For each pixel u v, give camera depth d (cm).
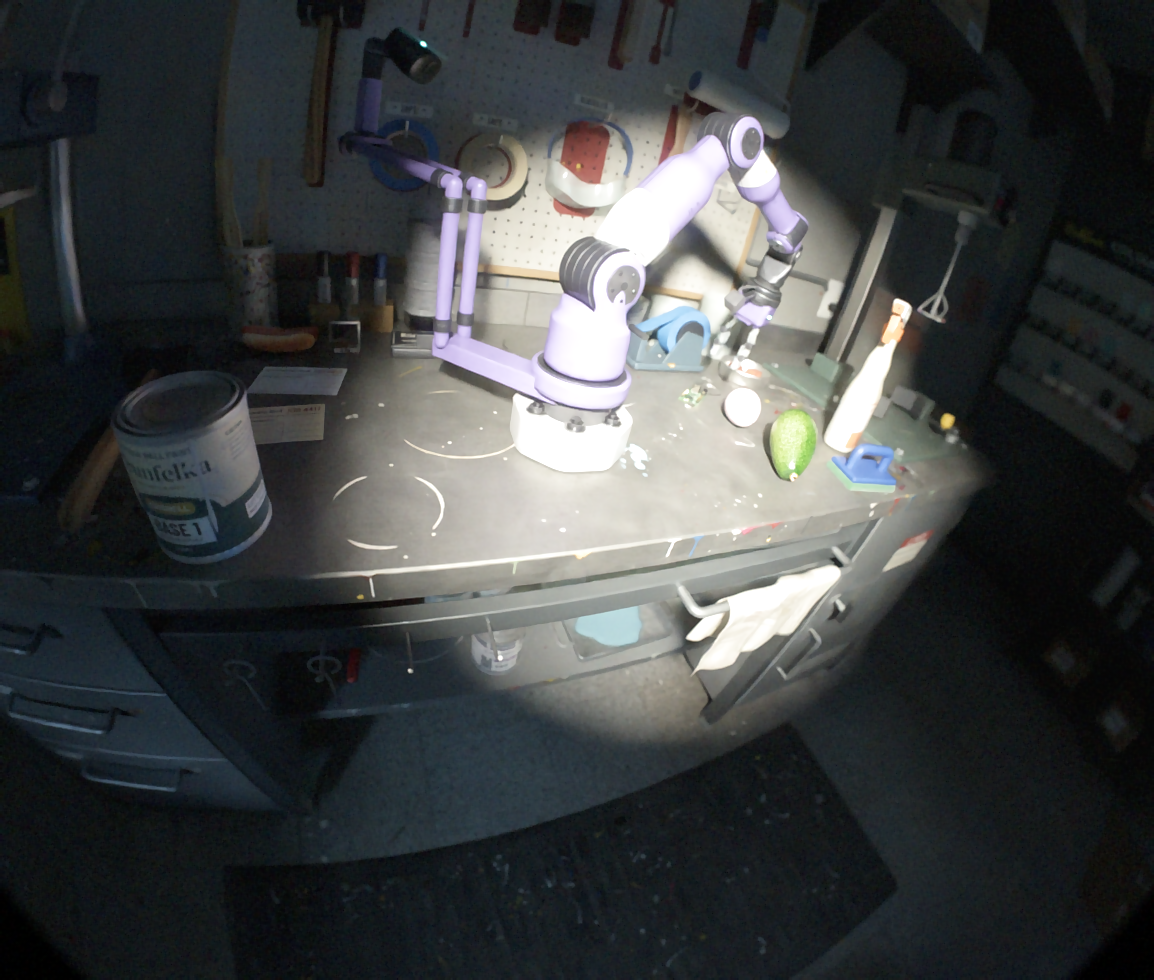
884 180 81.8
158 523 26.2
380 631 42.5
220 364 55.5
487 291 86.2
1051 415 159.2
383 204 70.3
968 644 146.6
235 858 56.4
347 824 72.1
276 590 30.8
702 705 115.9
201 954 34.2
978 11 56.4
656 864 76.4
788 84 79.0
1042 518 163.6
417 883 64.9
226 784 52.0
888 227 84.4
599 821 84.1
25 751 45.3
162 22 38.2
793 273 109.2
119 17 32.9
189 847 53.5
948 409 189.5
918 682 128.9
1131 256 107.7
